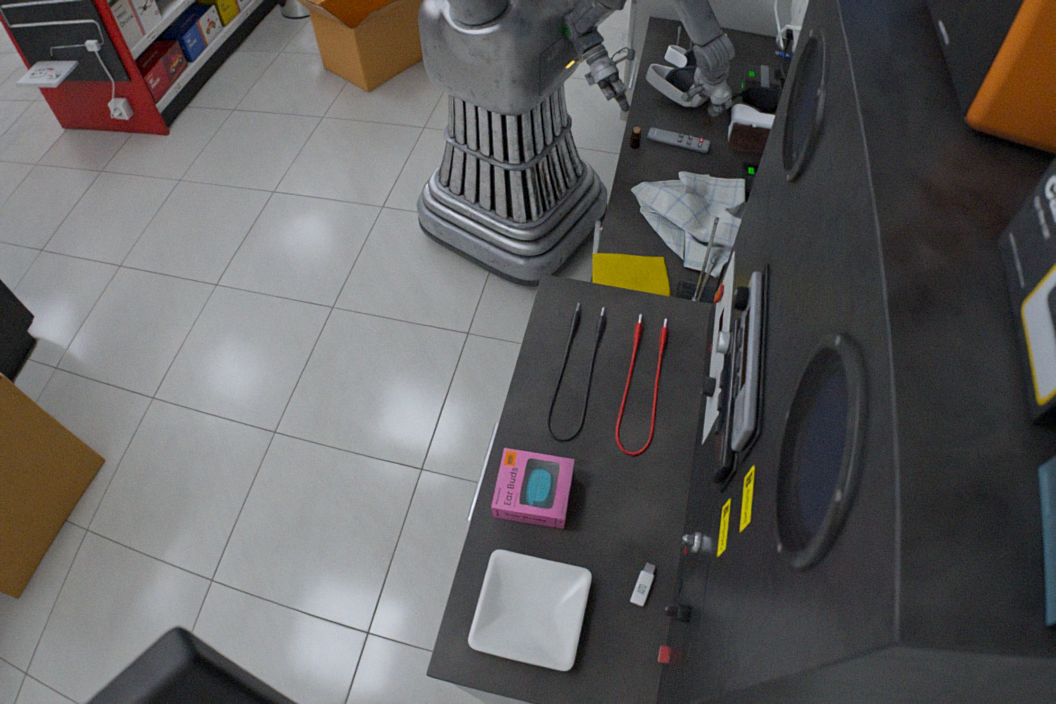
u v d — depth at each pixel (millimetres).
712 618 547
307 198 2340
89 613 1511
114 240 2267
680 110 1716
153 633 1491
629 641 767
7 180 2523
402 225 2248
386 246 2196
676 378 973
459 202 1993
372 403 1866
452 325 2010
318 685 1436
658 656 755
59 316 2073
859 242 360
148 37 2335
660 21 1979
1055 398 250
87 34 2173
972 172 362
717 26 1326
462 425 1822
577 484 885
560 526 844
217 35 2800
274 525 1664
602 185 2142
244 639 1493
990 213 342
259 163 2464
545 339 1017
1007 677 247
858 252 360
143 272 2172
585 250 2165
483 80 1551
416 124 2555
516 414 947
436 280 2109
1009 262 312
